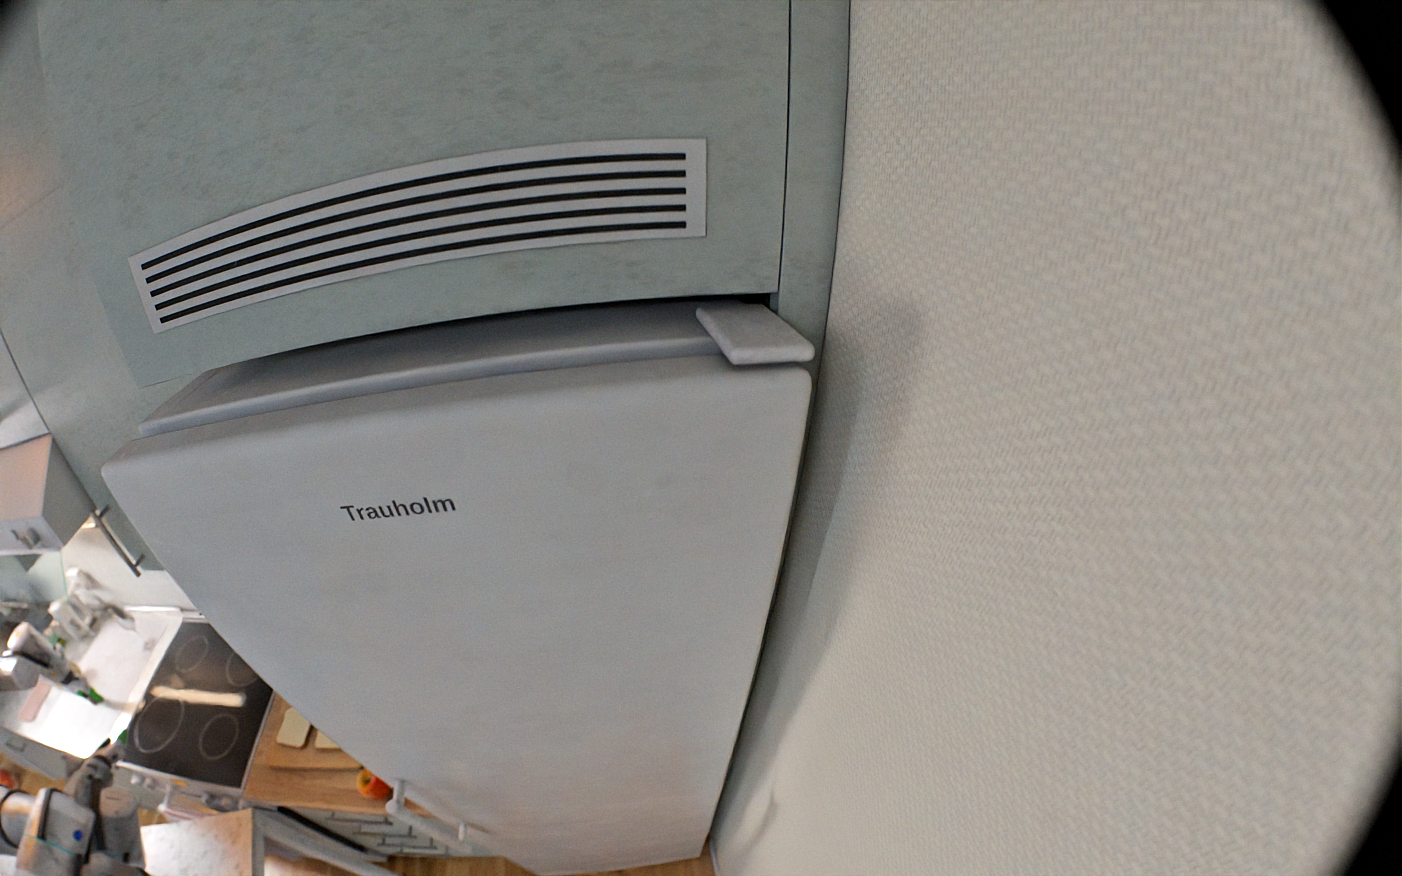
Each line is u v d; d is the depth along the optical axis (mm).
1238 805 63
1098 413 142
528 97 243
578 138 264
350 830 976
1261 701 67
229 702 902
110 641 956
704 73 250
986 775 203
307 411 271
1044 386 170
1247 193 64
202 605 315
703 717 550
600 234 301
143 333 252
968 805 214
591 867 1184
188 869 501
